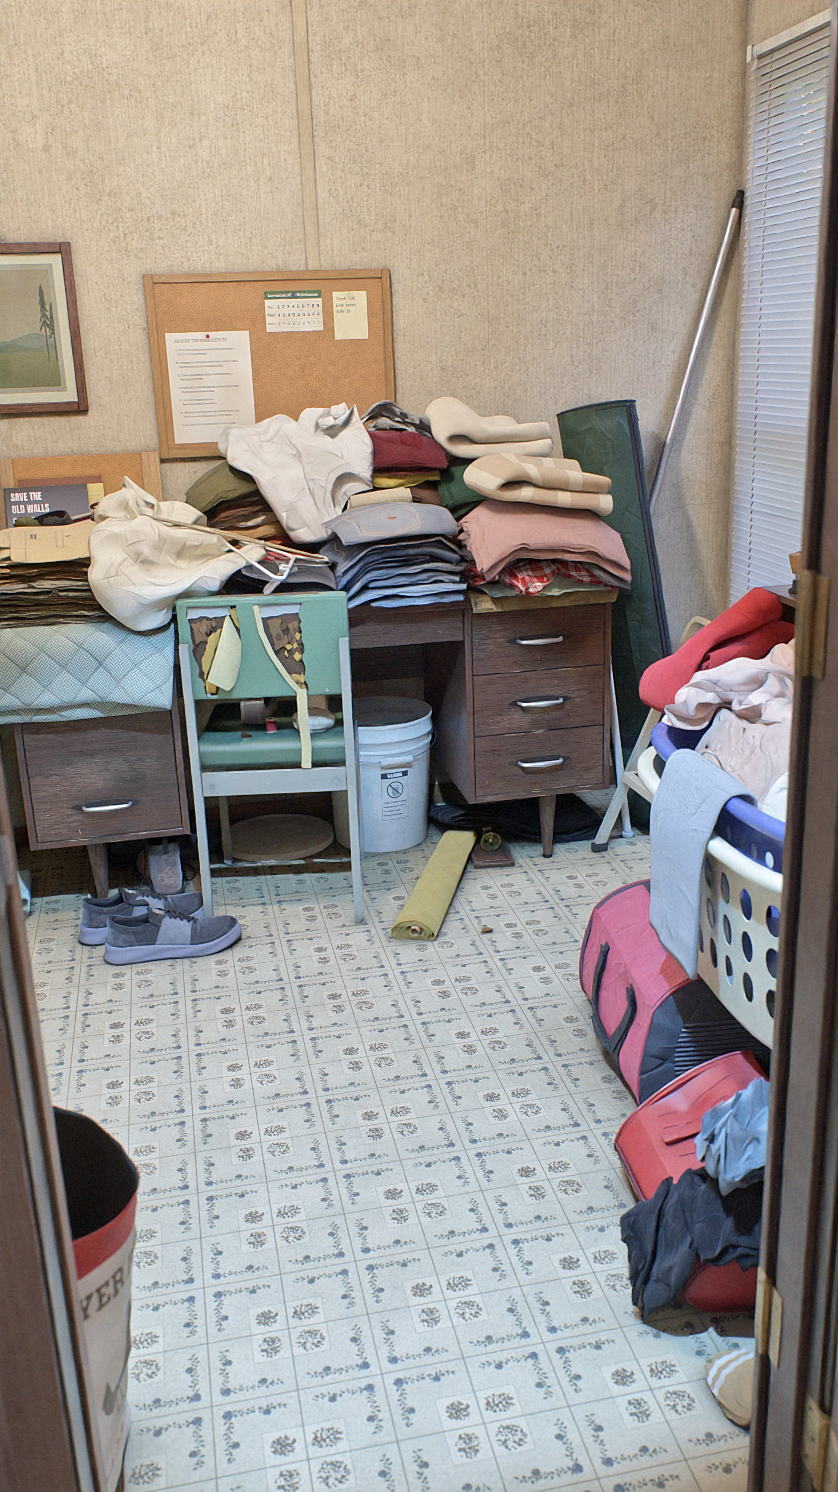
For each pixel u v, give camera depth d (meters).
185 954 2.906
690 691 2.290
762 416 3.430
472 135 3.303
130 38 3.073
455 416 3.252
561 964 2.822
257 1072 2.442
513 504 3.012
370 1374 1.716
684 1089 2.086
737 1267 1.766
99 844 3.118
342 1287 1.877
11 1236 0.969
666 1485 1.535
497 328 3.463
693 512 3.741
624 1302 1.829
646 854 3.404
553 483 2.985
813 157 3.041
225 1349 1.768
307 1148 2.206
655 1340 1.757
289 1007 2.679
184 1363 1.746
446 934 2.984
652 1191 1.944
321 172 3.253
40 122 3.086
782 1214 1.303
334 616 2.855
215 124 3.168
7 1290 0.980
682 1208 1.765
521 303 3.457
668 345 3.578
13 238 3.148
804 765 1.185
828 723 1.114
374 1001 2.691
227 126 3.175
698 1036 2.188
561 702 3.189
